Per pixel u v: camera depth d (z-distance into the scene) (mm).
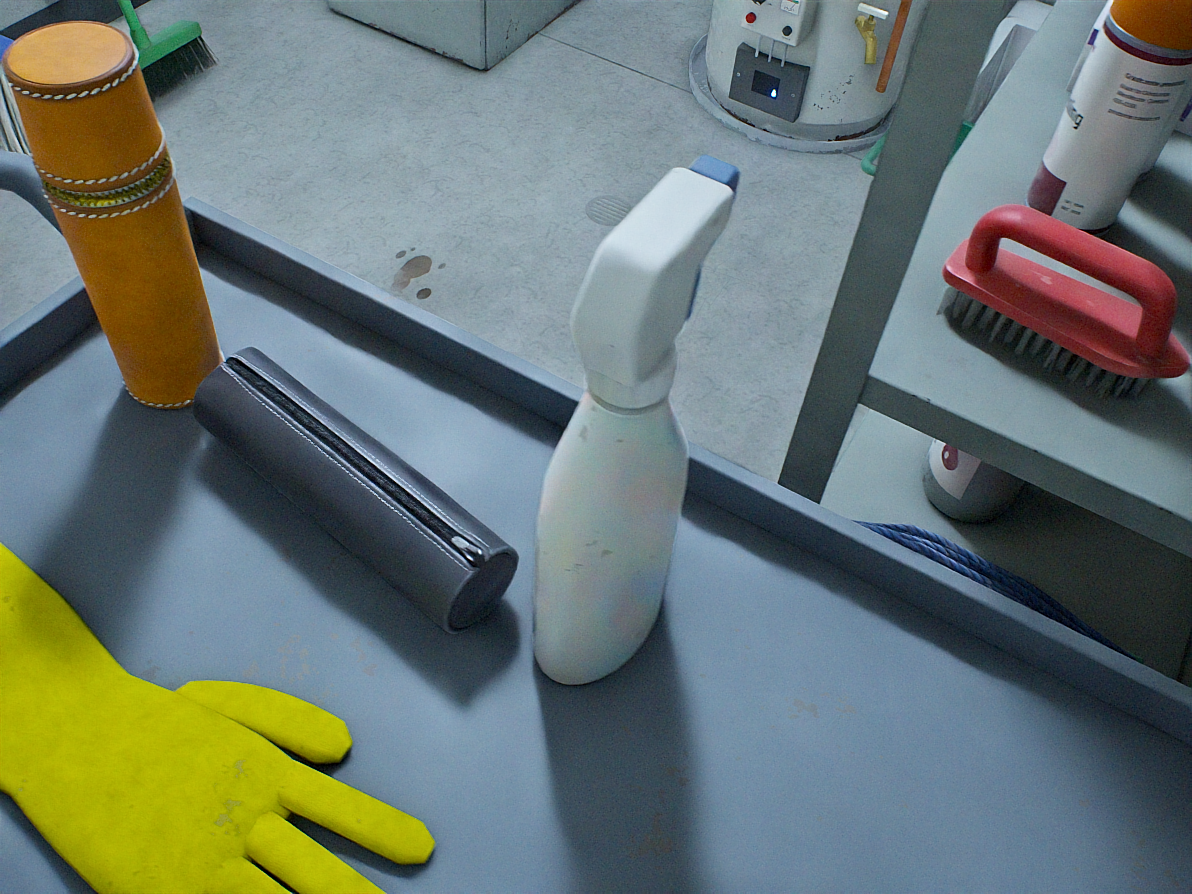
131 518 578
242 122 2292
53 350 645
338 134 2289
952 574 559
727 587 579
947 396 683
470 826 488
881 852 494
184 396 623
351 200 2155
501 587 545
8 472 591
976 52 517
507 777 504
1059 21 1003
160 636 536
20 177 663
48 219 675
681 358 1945
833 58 2227
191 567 562
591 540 441
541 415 643
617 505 435
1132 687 532
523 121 2368
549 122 2373
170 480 596
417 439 627
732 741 524
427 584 519
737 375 1928
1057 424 675
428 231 2112
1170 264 785
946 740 532
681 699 536
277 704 508
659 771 511
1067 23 1002
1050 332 682
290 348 665
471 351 637
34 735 486
